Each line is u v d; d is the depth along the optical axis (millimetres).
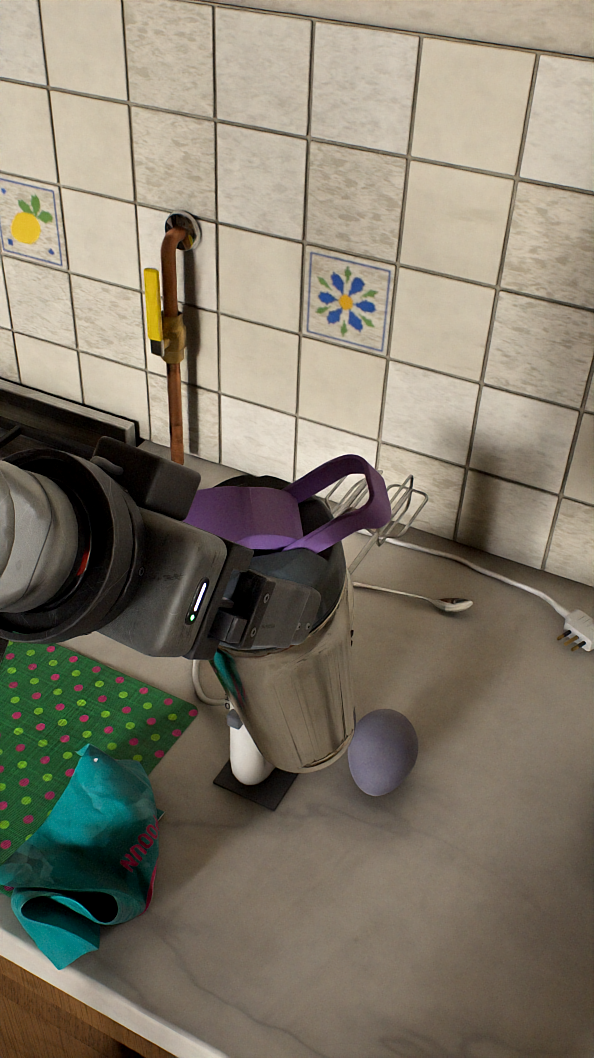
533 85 823
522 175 863
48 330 1235
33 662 951
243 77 933
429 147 888
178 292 1108
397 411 1059
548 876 790
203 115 974
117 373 1221
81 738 881
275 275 1036
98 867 769
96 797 780
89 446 1249
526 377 967
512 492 1047
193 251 1068
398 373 1033
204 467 1221
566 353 934
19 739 878
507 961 733
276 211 994
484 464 1044
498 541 1090
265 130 956
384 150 909
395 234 949
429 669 964
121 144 1036
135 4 943
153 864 764
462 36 834
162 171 1032
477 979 721
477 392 1002
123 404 1245
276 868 787
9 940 736
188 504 408
